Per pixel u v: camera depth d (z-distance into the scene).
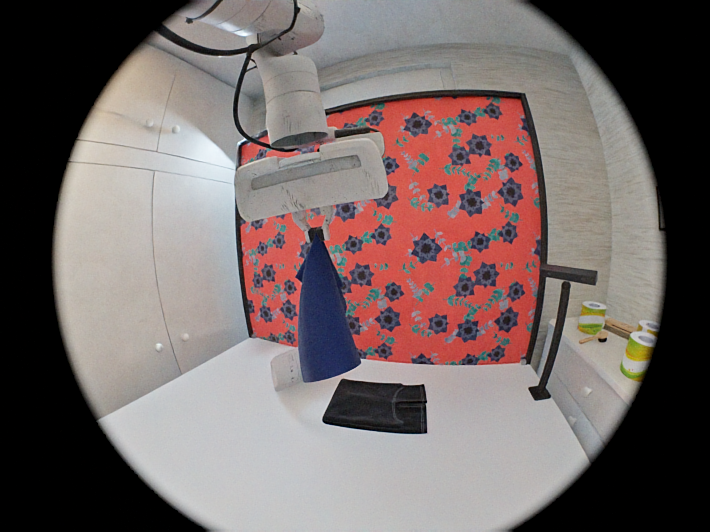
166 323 0.613
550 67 0.459
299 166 0.227
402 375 0.651
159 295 0.597
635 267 0.350
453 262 0.636
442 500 0.208
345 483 0.272
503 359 0.607
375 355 0.758
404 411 0.475
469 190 0.592
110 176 0.366
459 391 0.525
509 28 0.412
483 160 0.563
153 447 0.226
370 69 0.758
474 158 0.572
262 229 0.852
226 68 0.669
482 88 0.616
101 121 0.265
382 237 0.698
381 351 0.748
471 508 0.173
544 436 0.267
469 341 0.643
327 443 0.380
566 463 0.168
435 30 0.548
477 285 0.619
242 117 0.945
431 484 0.250
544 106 0.529
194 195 0.748
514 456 0.253
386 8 0.455
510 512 0.134
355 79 0.815
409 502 0.218
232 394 0.520
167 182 0.608
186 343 0.691
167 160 0.588
